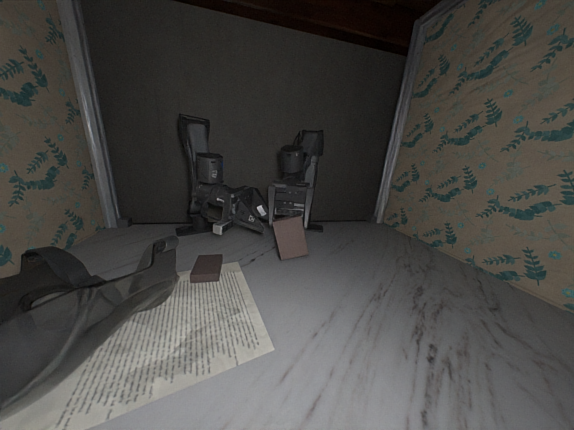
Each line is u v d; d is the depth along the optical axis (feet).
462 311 1.418
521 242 1.727
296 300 1.419
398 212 3.067
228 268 1.759
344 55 5.763
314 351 1.049
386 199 3.277
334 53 5.683
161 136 5.285
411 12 5.242
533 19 1.657
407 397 0.868
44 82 1.681
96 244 2.034
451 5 2.202
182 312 1.246
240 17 4.921
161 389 0.838
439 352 1.090
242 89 5.404
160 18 4.575
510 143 1.798
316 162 2.613
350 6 4.971
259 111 5.673
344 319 1.276
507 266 1.818
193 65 4.987
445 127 2.367
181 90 5.084
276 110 5.773
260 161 6.108
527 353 1.119
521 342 1.190
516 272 1.758
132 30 4.523
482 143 2.005
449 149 2.321
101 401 0.786
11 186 1.438
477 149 2.048
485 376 0.979
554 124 1.546
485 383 0.947
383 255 2.211
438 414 0.816
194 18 4.718
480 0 2.023
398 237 2.795
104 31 4.419
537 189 1.635
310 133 2.404
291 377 0.917
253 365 0.959
